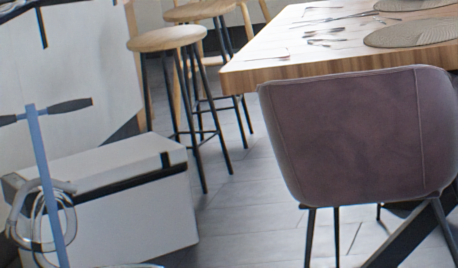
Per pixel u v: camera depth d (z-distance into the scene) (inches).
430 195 150.22
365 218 192.15
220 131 221.07
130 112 246.40
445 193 172.28
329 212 196.99
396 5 184.36
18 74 203.10
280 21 186.60
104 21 239.42
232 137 245.17
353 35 170.05
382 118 144.99
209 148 240.26
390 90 143.91
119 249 185.45
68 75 221.26
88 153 193.03
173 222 189.44
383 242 171.97
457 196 165.61
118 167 184.15
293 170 150.02
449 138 149.74
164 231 188.83
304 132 146.90
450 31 163.03
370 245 181.36
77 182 181.17
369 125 145.41
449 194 172.49
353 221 191.67
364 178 148.33
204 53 322.66
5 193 186.69
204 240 193.07
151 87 295.34
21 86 203.61
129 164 184.97
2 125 149.45
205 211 205.88
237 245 189.03
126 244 185.93
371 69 158.51
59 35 219.65
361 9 186.20
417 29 167.02
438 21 169.80
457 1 180.65
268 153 231.63
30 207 178.19
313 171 148.86
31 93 206.74
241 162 228.74
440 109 147.48
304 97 145.18
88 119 227.14
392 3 186.24
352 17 181.17
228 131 249.66
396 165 147.26
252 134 245.14
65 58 220.90
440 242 178.57
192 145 236.30
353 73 143.91
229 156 233.38
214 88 285.35
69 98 220.53
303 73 159.72
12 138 198.51
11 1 206.24
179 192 189.48
